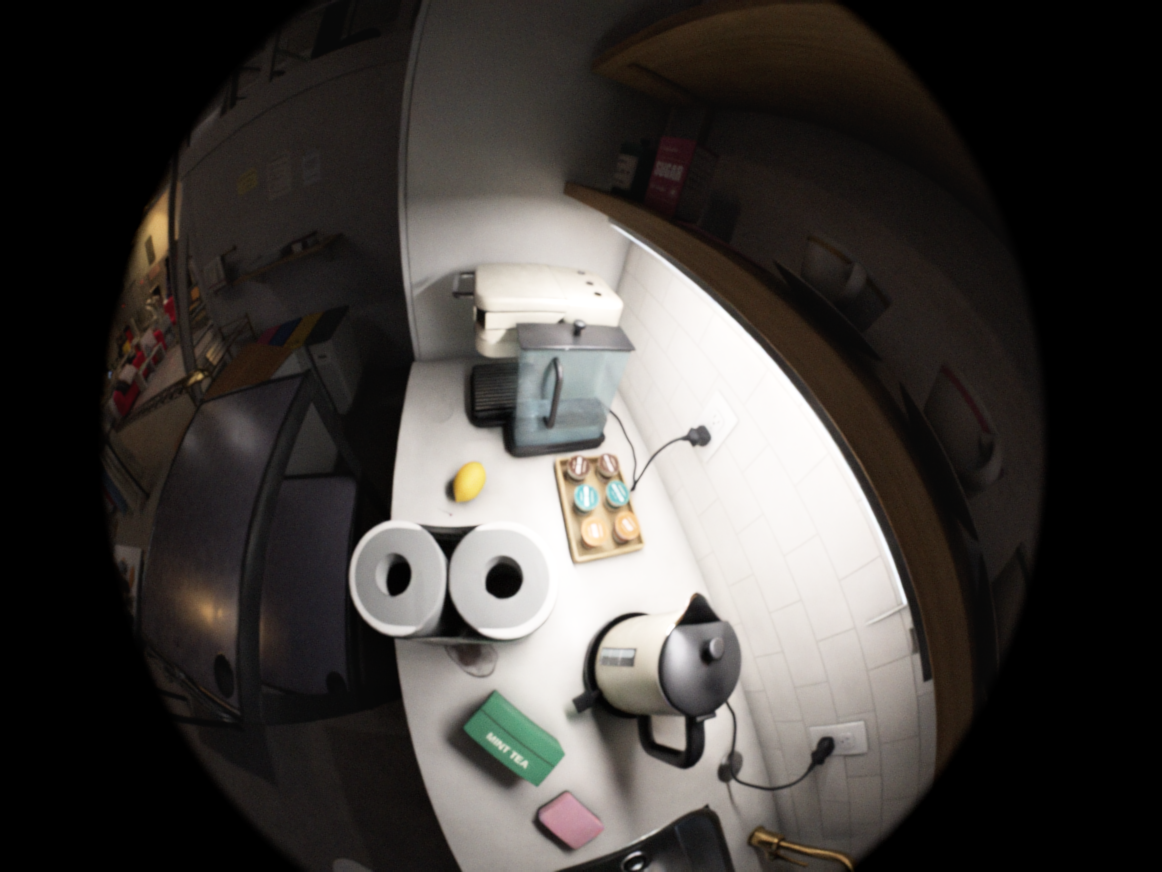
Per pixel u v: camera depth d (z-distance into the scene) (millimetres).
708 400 477
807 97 87
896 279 126
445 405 642
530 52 227
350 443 1443
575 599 445
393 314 1618
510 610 224
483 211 491
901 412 139
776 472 344
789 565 313
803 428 295
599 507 562
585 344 442
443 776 205
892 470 75
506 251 583
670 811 202
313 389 439
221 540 166
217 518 177
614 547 514
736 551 423
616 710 321
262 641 286
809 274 152
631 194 406
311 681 312
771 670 308
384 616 186
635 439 709
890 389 168
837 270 122
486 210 492
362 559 209
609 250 654
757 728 295
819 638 236
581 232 598
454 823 148
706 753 278
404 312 1646
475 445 593
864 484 101
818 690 207
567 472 597
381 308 1544
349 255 1169
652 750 226
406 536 238
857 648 169
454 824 147
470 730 228
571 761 267
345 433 1473
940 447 55
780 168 223
